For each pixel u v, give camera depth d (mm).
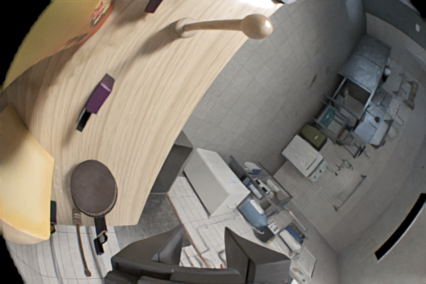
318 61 1589
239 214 1492
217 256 981
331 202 2611
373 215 1937
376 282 621
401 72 1339
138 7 55
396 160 1718
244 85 1280
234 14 105
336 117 2708
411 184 1183
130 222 241
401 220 1004
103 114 106
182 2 72
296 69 1488
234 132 1679
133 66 96
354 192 2323
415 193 936
